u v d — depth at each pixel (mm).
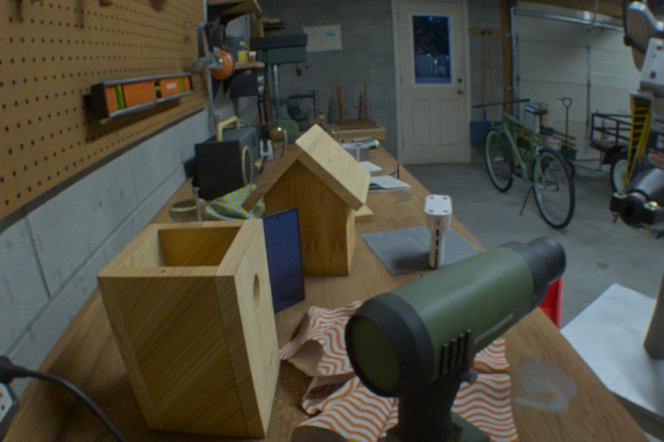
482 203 3956
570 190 2892
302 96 3018
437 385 281
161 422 442
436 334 246
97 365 557
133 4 754
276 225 652
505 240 3134
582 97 5225
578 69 5086
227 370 408
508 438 399
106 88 593
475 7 4803
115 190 755
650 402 586
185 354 403
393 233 972
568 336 818
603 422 397
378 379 261
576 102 5249
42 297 477
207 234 489
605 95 5232
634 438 360
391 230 989
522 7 4769
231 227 486
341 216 759
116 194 759
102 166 699
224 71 1388
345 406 437
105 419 306
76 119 551
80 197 612
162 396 426
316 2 4688
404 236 952
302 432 432
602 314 873
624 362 705
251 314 424
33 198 437
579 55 5016
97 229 669
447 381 281
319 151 749
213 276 372
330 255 787
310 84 5030
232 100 2336
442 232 768
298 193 754
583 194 4092
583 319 867
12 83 381
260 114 4126
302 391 514
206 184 1278
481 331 266
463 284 272
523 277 296
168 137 1120
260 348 454
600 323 842
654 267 2493
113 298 385
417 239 932
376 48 4932
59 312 516
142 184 908
